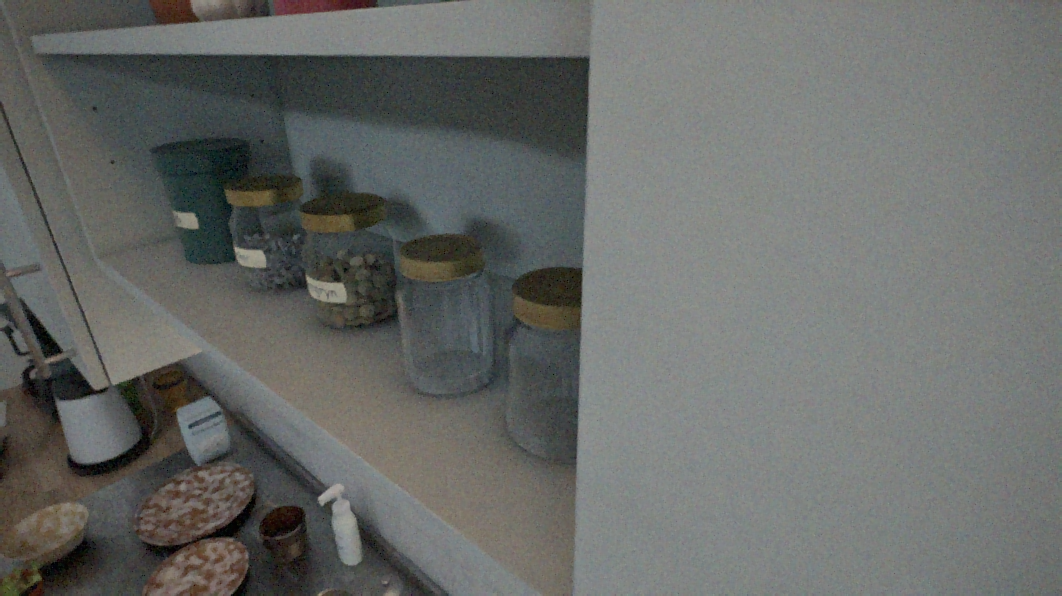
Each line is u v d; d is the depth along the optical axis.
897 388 0.084
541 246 0.576
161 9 0.532
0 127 0.624
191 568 1.139
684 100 0.091
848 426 0.091
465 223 0.643
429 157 0.646
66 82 0.640
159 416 1.616
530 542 0.295
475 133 0.584
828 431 0.093
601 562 0.146
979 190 0.070
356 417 0.396
